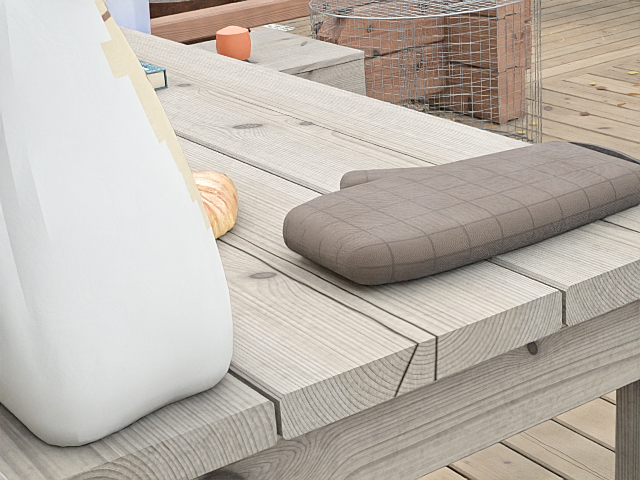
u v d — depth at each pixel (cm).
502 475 214.8
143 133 70.0
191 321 72.6
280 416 76.1
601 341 95.5
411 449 87.2
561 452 220.2
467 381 88.5
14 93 66.2
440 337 81.8
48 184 67.5
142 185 69.9
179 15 367.0
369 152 118.8
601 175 98.9
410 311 85.4
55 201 67.7
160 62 159.7
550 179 98.0
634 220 97.9
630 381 98.6
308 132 126.3
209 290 73.4
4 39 65.7
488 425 90.9
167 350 72.1
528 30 434.6
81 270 68.8
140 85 70.7
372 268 87.3
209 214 99.2
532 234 93.1
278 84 145.0
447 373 83.0
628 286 90.9
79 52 67.5
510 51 398.6
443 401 87.7
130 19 317.7
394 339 81.6
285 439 80.7
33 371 69.6
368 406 79.8
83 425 70.5
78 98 67.7
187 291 72.0
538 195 94.9
